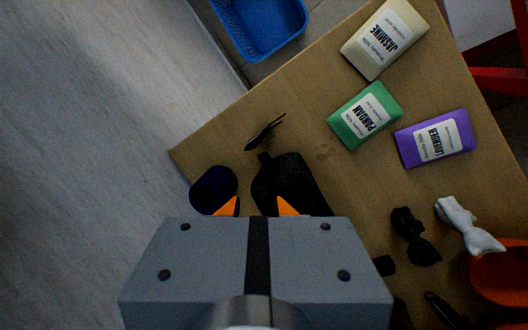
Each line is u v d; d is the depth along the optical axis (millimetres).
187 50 913
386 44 363
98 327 308
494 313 488
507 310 479
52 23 479
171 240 148
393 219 460
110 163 432
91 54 520
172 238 150
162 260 133
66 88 434
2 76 361
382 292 112
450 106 385
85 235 346
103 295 328
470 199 425
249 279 117
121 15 679
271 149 481
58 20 494
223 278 122
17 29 416
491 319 494
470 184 417
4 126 333
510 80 539
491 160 397
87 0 595
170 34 864
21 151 334
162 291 115
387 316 112
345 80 408
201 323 107
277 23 1172
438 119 387
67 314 291
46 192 333
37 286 283
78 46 502
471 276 436
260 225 158
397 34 355
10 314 258
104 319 317
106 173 417
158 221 455
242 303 104
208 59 1036
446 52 363
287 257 134
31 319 267
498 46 906
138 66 630
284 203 214
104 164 422
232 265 129
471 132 385
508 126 1098
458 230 387
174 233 154
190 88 793
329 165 465
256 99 455
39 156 348
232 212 200
